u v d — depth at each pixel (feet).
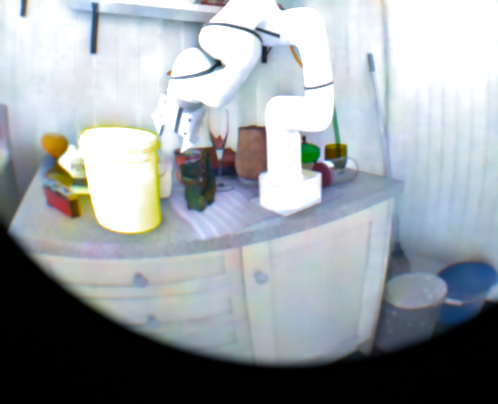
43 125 2.661
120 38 3.415
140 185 1.628
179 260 1.584
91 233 1.339
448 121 4.396
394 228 4.226
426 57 4.960
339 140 4.441
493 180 3.481
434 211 4.170
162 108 2.009
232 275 1.736
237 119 4.011
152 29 3.653
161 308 1.381
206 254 1.698
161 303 1.383
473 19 4.302
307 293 2.017
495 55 3.910
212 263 1.717
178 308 1.447
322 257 2.188
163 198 2.205
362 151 5.026
